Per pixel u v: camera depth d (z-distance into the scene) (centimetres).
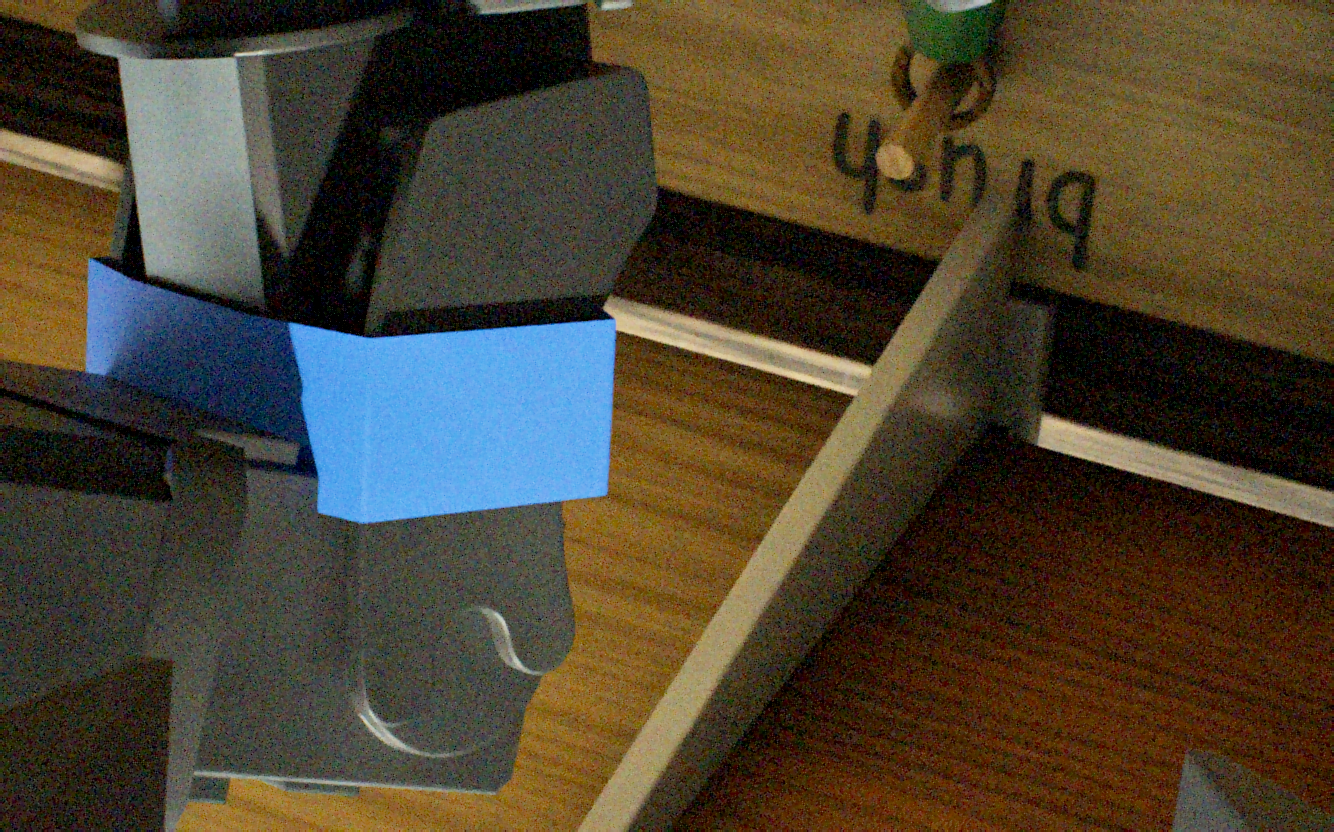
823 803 68.7
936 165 79.6
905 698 72.1
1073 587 76.3
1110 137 77.8
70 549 36.1
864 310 83.7
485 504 41.2
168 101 41.4
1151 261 78.5
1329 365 79.8
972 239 78.1
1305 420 80.6
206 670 37.5
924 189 79.9
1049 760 70.6
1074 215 78.8
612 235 41.8
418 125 40.1
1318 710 73.0
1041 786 69.9
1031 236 79.4
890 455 74.8
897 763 70.1
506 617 41.8
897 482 75.8
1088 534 78.3
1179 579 77.0
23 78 90.0
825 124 80.2
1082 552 77.6
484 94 40.8
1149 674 73.6
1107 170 78.1
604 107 41.4
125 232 44.0
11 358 80.7
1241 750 71.5
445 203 40.3
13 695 36.0
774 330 84.8
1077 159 78.2
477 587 41.5
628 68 41.5
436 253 40.3
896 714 71.6
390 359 40.1
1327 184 76.3
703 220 84.3
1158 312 79.0
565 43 42.6
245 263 41.0
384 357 40.0
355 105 40.9
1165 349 81.2
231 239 41.1
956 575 76.3
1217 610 76.0
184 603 37.1
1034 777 70.1
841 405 82.2
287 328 40.6
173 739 37.3
